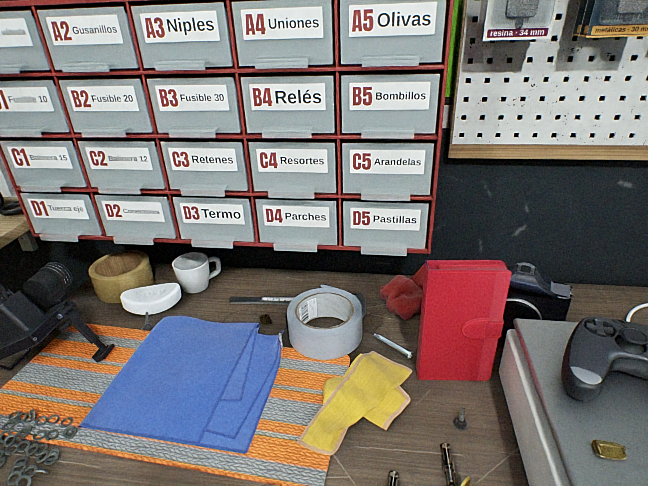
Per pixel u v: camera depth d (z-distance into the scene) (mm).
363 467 477
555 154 638
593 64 578
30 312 594
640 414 405
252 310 726
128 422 532
